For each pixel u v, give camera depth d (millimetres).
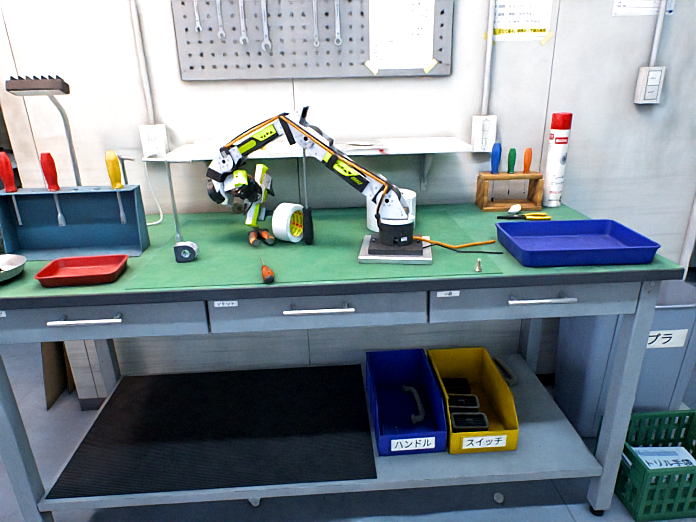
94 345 1977
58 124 1668
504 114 1746
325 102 1695
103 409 1765
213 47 1593
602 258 1214
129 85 1637
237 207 1809
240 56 1608
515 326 2064
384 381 1846
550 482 1670
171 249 1404
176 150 1587
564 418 1672
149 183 1617
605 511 1556
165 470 1485
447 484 1447
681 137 1815
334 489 1428
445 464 1488
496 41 1657
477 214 1685
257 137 1287
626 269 1199
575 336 1828
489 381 1756
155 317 1195
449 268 1224
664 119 1787
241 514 1574
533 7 1626
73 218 1406
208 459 1524
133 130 1690
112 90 1640
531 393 1805
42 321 1181
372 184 1265
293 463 1503
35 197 1378
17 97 1630
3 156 1287
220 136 1714
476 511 1566
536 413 1700
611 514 1545
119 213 1409
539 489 1643
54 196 1338
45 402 2071
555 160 1698
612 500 1595
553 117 1668
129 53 1603
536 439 1580
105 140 1696
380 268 1234
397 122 1734
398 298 1217
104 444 1596
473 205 1798
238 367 2055
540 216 1646
